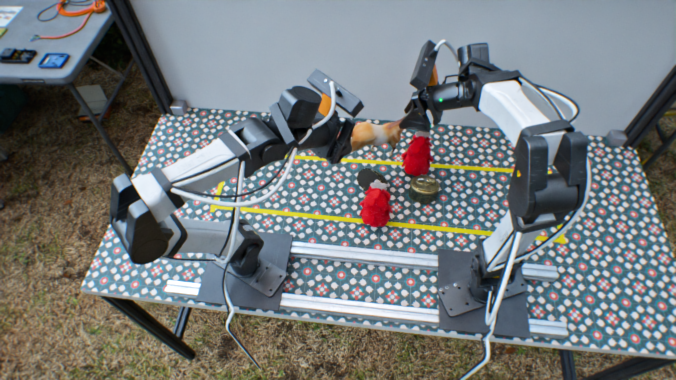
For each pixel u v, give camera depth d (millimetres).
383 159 1216
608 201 1109
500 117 711
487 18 977
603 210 1094
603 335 914
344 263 1037
